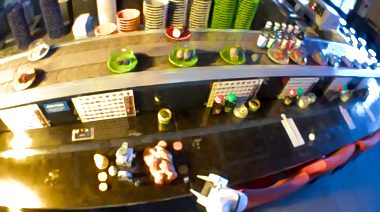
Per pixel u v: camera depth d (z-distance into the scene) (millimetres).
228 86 1214
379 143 2300
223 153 1163
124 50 949
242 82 1211
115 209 1555
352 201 1724
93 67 992
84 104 1052
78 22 1378
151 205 1620
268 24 1099
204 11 1361
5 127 1007
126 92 1063
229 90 1248
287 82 1330
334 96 1493
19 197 829
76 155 1046
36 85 887
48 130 1103
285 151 1210
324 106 1501
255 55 1197
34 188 885
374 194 1769
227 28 1433
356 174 1943
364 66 1458
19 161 950
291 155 1197
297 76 1297
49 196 882
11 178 877
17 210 1020
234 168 1116
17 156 964
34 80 905
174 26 1222
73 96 995
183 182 1043
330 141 1296
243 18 1333
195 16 1303
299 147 1238
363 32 3892
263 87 1317
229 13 1277
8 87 858
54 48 1064
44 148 1033
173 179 1009
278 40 1203
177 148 1146
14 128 1030
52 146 1050
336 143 1291
